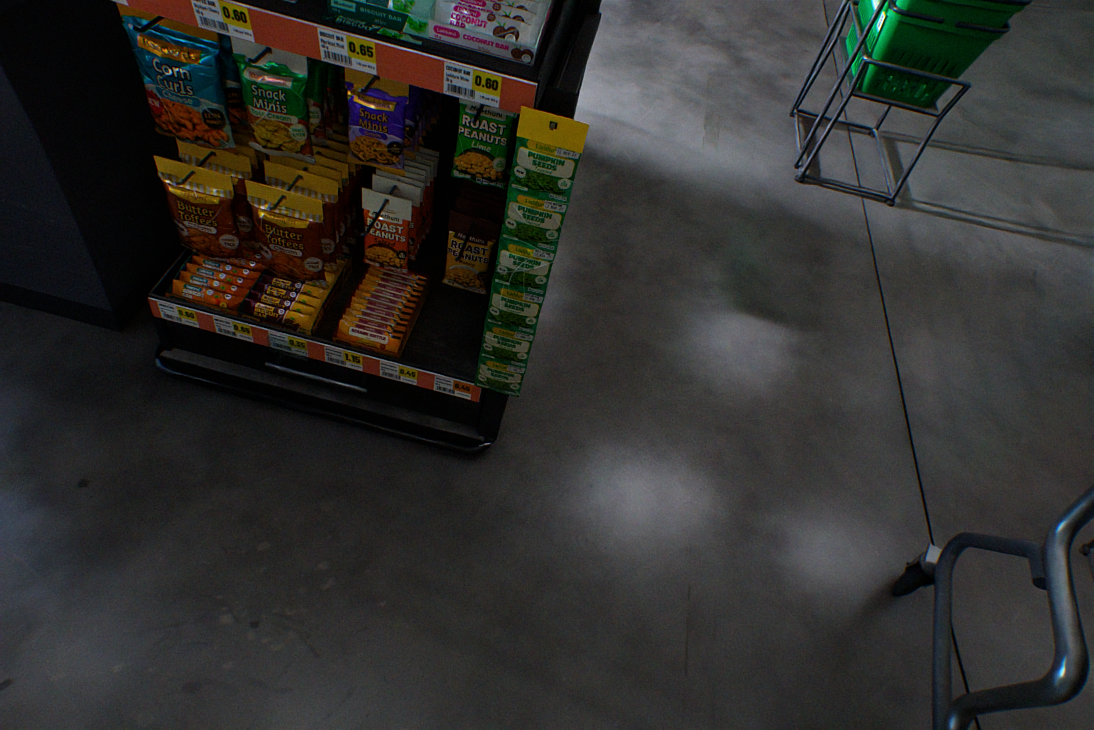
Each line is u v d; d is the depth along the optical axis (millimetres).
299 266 1221
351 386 1296
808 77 2409
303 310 1280
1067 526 968
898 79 2179
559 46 957
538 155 838
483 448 1371
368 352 1240
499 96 835
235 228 1204
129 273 1384
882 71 2013
